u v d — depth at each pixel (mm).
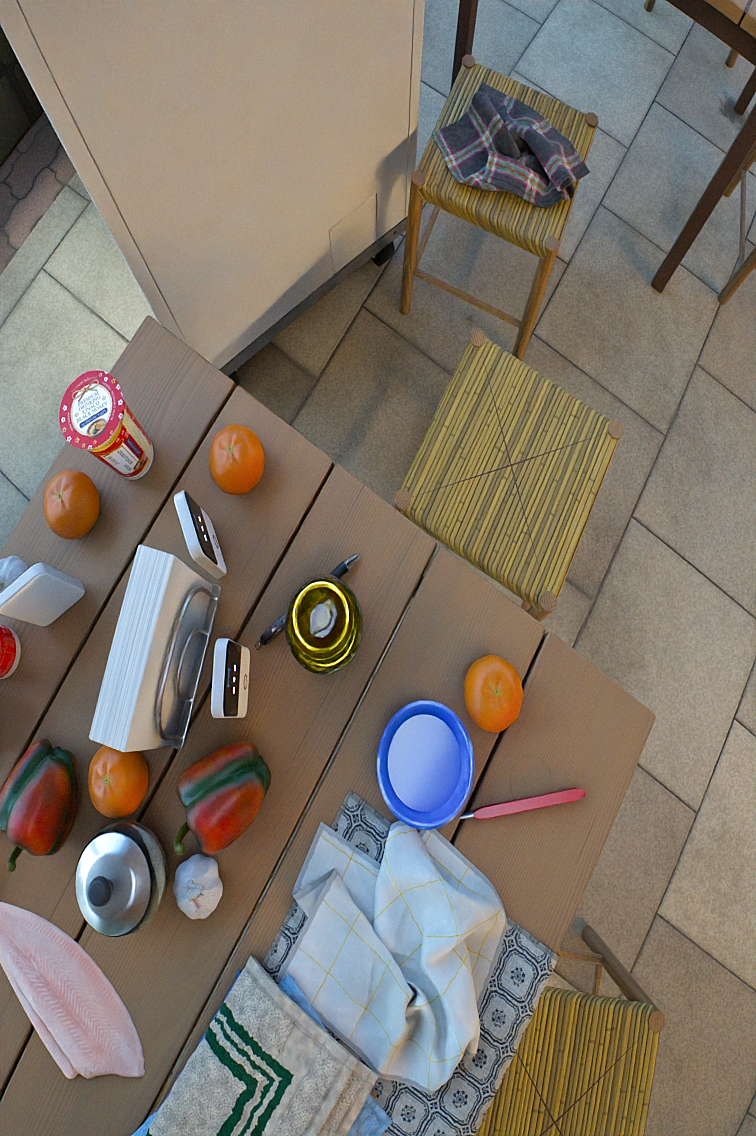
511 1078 796
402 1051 551
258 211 997
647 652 1288
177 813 593
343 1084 519
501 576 944
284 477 669
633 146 1565
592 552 1329
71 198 1472
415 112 1092
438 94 1573
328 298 1432
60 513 599
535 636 643
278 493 665
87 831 585
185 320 1060
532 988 567
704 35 1677
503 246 1480
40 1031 534
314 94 896
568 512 967
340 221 1178
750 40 913
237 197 941
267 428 679
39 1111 524
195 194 875
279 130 901
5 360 1373
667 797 1228
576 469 982
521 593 942
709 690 1276
